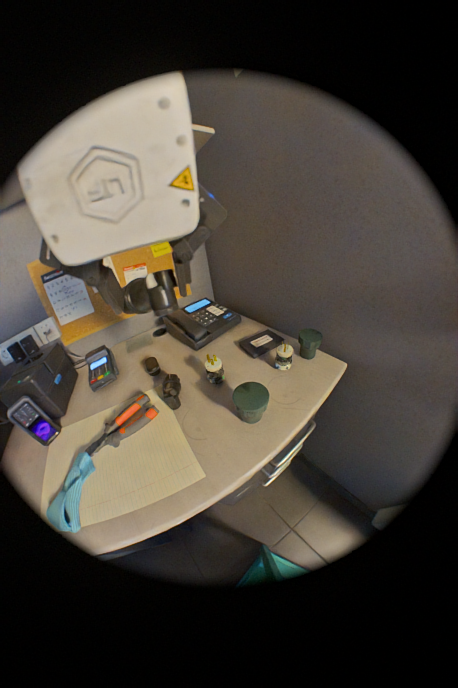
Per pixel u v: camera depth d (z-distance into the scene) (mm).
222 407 291
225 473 183
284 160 241
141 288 143
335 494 442
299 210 286
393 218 145
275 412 261
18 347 325
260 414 242
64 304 431
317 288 340
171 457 211
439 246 99
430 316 143
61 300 421
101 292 121
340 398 375
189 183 68
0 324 293
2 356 297
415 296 160
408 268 157
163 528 116
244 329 533
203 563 282
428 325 149
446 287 108
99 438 238
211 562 286
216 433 245
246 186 362
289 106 145
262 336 455
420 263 136
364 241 207
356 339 293
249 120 225
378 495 262
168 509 139
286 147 218
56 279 389
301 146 194
